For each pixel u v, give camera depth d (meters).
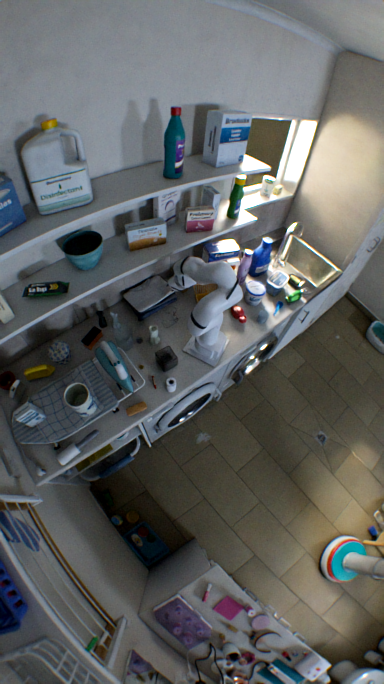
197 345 1.273
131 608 0.725
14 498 0.592
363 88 0.863
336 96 1.027
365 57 0.702
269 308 1.509
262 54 0.699
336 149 1.281
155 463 1.813
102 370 1.227
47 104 0.518
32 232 0.643
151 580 1.096
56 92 0.502
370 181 1.232
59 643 0.202
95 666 0.187
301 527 1.572
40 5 0.234
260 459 1.871
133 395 1.174
